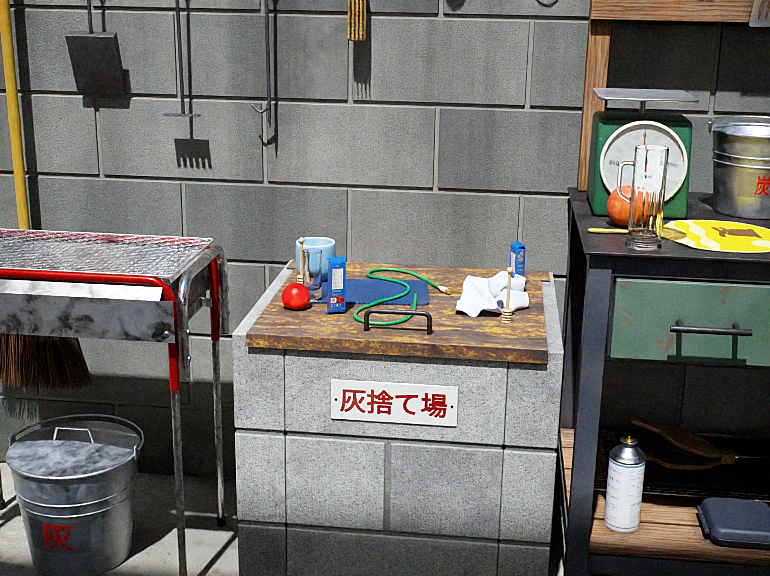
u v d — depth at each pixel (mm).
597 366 1857
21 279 2016
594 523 2048
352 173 2396
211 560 2296
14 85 2370
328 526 2043
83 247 2268
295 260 2436
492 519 1996
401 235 2425
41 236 2277
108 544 2220
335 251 2257
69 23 2373
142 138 2431
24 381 2582
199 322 2548
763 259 1755
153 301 1950
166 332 1965
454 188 2380
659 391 2462
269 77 2311
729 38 2217
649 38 2236
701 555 1951
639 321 1821
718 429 2472
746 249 1808
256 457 2016
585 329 1839
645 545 1972
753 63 2226
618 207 1936
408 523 2019
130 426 2652
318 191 2418
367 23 2296
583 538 1957
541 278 2326
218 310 2289
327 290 2193
